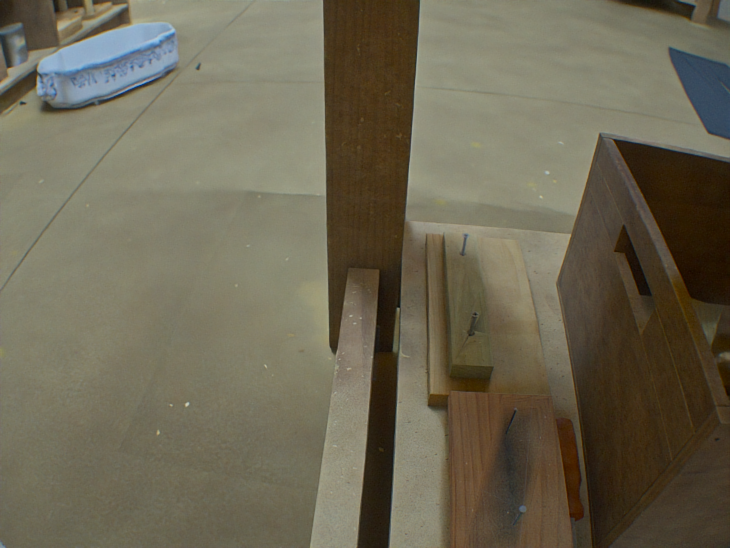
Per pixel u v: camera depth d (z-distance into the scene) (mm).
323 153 1194
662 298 335
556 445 405
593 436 435
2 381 720
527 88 1529
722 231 517
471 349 499
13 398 698
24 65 1551
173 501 599
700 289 575
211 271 901
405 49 485
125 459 638
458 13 2201
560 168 1166
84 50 1568
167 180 1121
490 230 699
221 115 1358
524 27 2088
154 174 1143
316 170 1139
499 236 690
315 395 718
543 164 1176
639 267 572
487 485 382
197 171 1145
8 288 873
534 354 518
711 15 3090
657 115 1453
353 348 576
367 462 643
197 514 587
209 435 669
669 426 300
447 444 468
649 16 2633
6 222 1028
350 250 655
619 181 431
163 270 904
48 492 594
